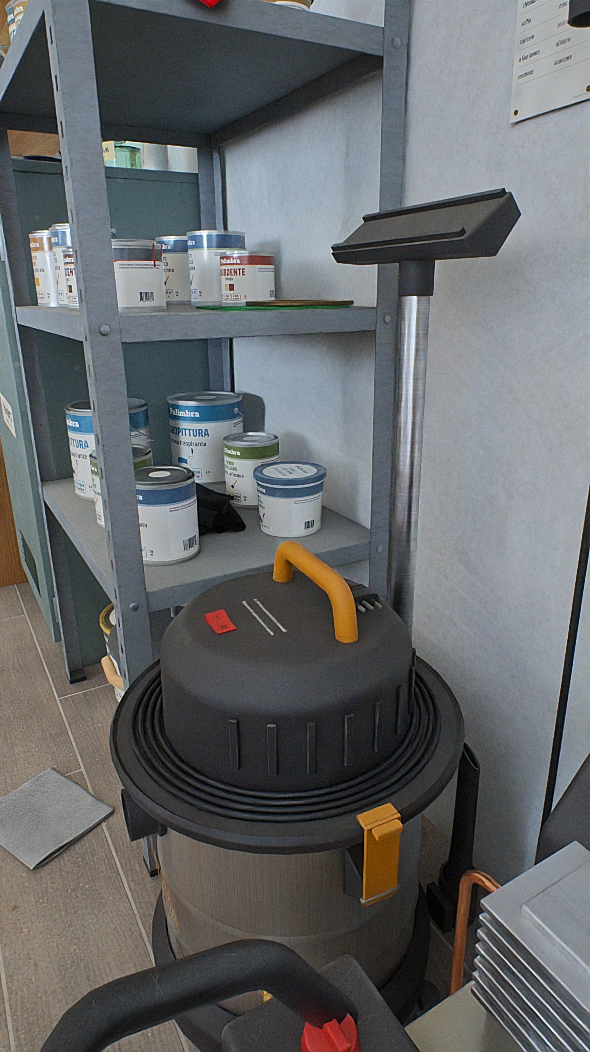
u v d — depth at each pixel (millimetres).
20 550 1854
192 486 918
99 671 1502
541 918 333
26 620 1738
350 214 977
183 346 1417
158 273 805
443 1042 402
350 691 575
